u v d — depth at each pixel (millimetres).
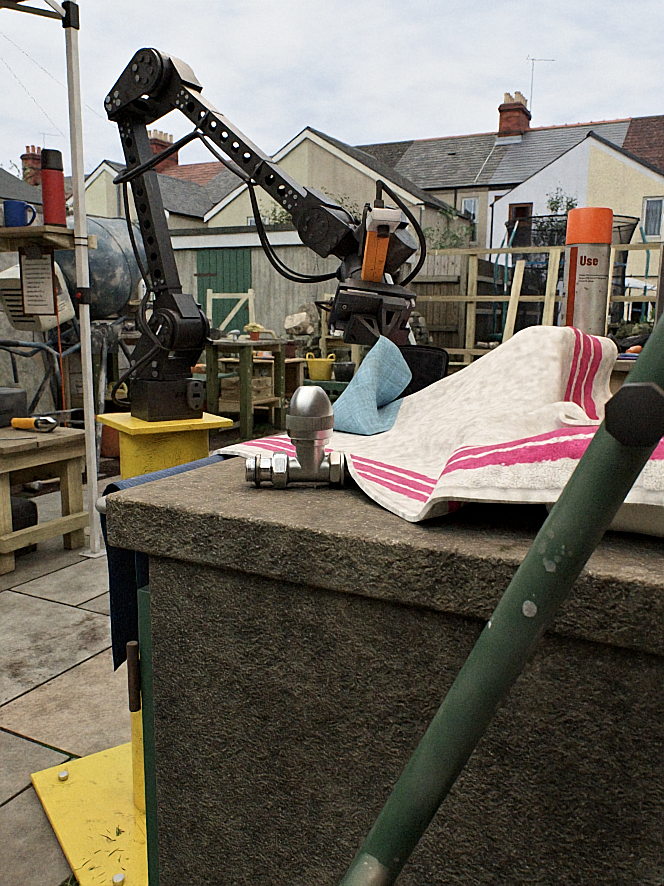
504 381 803
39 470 2961
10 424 2867
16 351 4175
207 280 9156
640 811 450
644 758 444
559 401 769
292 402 610
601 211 1048
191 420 1236
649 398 301
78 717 1675
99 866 1203
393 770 525
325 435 610
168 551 577
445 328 12138
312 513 548
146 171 1090
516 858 492
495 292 13032
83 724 1647
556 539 346
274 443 816
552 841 478
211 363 5450
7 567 2583
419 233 936
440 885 522
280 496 598
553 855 480
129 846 1251
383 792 532
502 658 366
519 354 825
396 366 930
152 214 1198
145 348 1213
